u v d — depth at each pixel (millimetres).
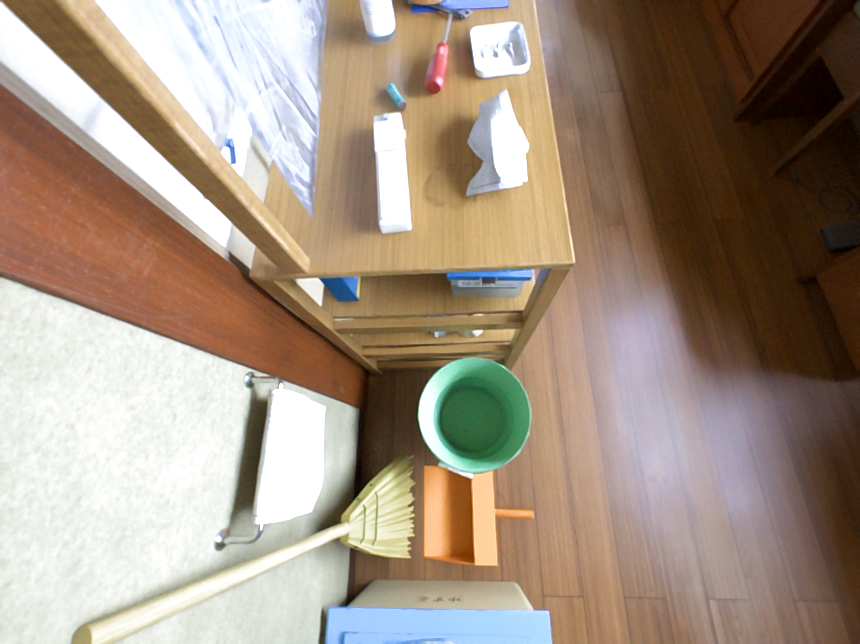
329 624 719
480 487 950
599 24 1619
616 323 1142
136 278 333
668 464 994
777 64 1186
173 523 376
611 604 897
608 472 998
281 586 587
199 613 408
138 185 381
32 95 288
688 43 1538
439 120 552
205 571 419
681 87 1457
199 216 474
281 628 583
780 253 1182
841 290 1004
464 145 531
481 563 892
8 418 243
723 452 994
